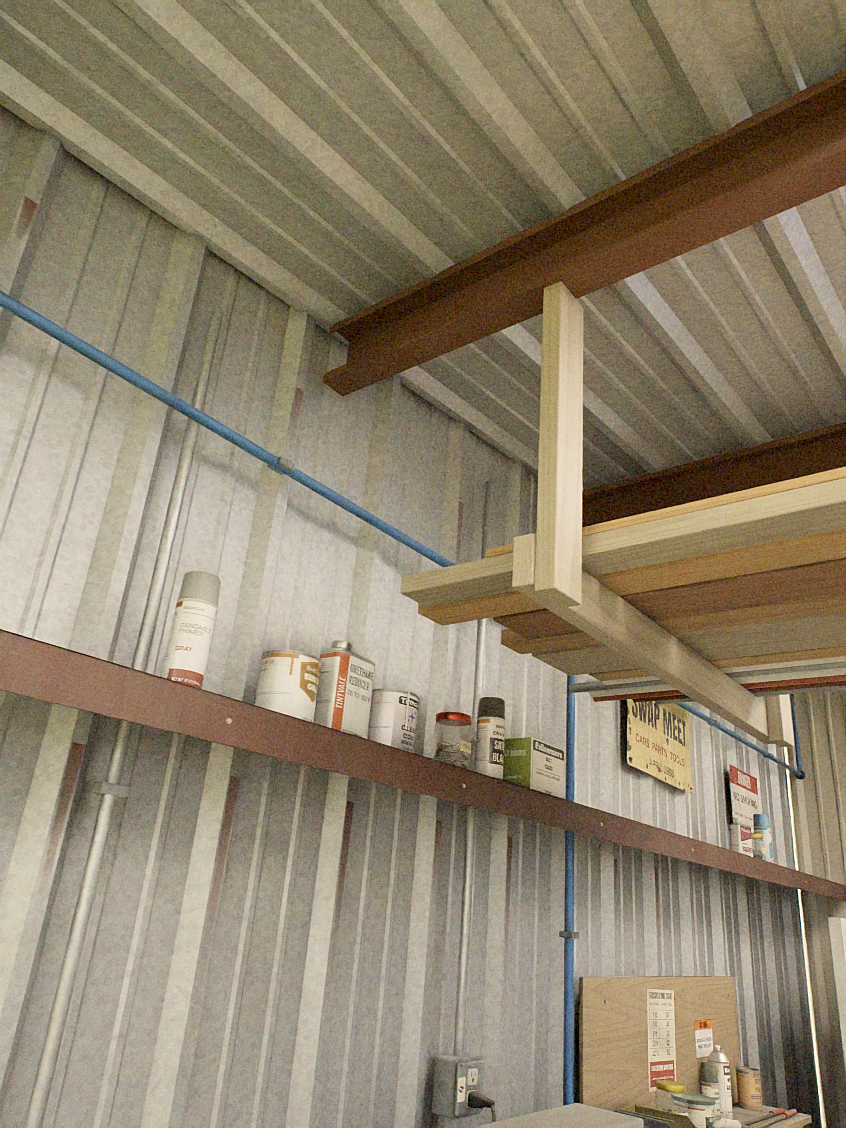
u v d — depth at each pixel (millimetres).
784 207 1301
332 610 1775
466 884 1873
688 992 2672
